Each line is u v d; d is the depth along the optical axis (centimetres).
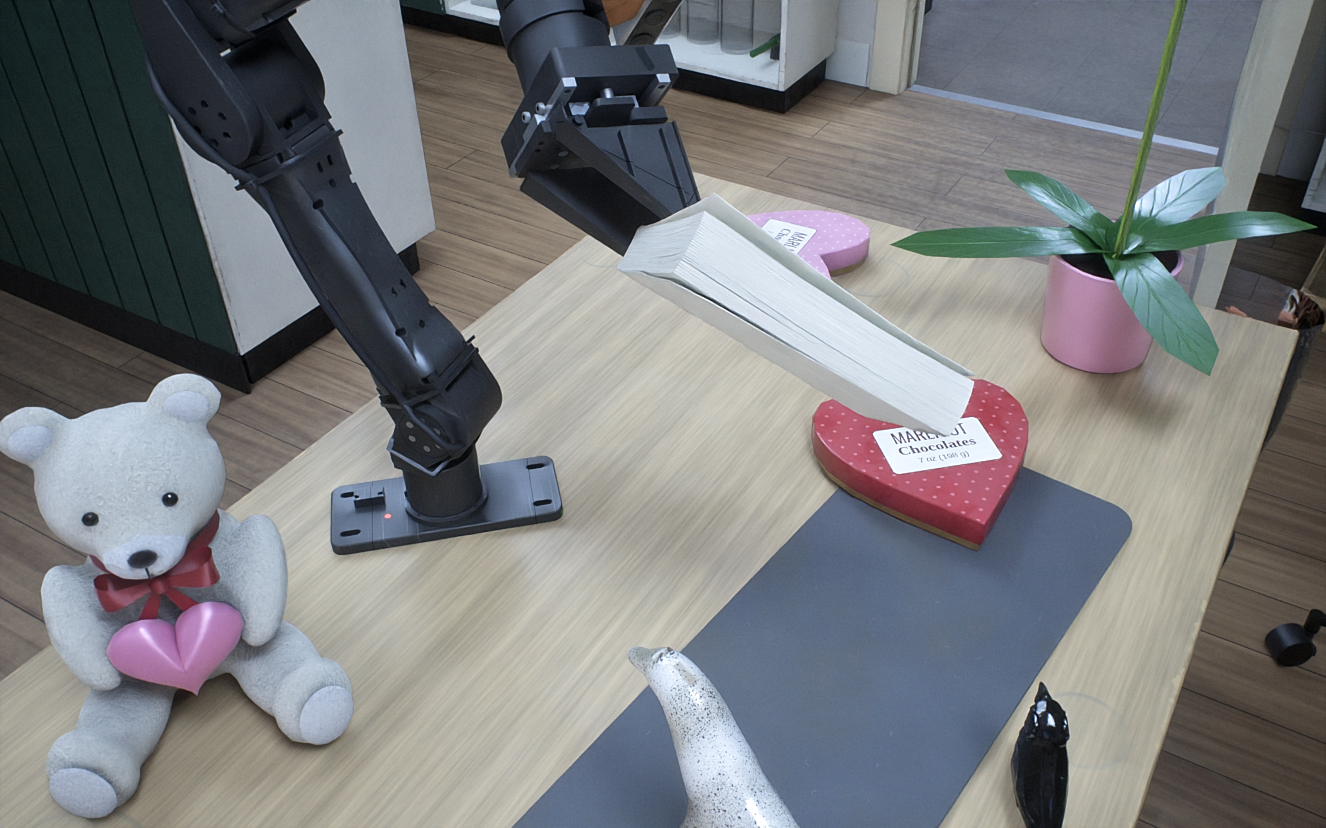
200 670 76.9
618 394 113.5
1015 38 387.3
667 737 82.2
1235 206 226.5
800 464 105.4
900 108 345.8
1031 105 346.6
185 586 75.3
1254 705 178.4
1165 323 101.2
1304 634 182.0
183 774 80.7
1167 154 321.3
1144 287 105.6
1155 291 105.1
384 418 110.8
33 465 72.3
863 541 97.2
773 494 102.3
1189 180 121.4
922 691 85.2
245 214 224.2
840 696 84.9
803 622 90.3
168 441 72.9
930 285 128.6
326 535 98.6
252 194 83.6
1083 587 93.1
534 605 92.4
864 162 319.0
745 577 94.6
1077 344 114.3
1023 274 130.2
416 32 393.6
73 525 71.5
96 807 75.6
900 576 94.1
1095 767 80.7
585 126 64.6
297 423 232.1
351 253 85.2
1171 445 107.3
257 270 231.1
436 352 89.3
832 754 81.1
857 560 95.5
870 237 136.7
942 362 64.7
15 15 208.5
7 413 235.0
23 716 84.5
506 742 82.5
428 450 91.8
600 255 133.9
